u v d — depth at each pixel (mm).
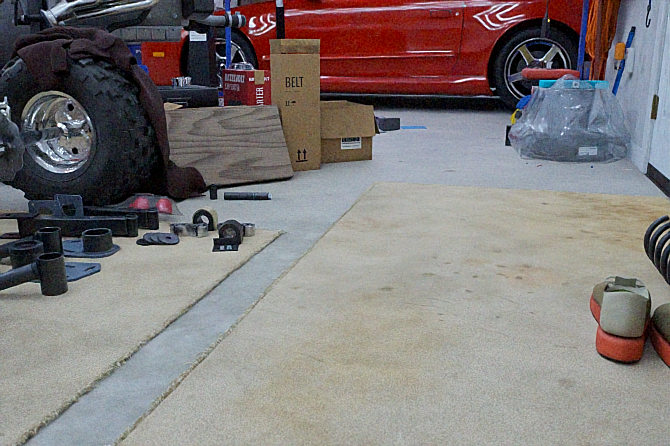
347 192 2243
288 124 2549
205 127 2309
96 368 999
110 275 1408
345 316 1196
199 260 1508
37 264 1283
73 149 2060
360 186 2339
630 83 3047
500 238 1684
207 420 861
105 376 975
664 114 2401
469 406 895
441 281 1374
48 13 2343
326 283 1362
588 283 1362
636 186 2348
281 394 926
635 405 895
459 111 5089
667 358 1000
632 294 991
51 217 1683
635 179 2473
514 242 1649
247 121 2398
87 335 1114
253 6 5192
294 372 989
